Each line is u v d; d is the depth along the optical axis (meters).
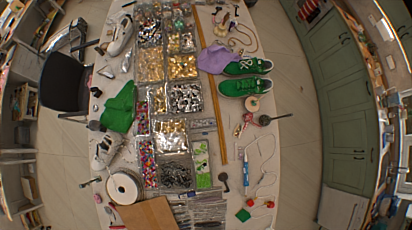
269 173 0.595
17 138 1.337
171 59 0.663
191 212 0.587
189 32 0.690
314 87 1.420
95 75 0.689
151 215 0.571
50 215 1.269
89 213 1.290
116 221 0.584
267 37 1.522
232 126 0.634
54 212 1.279
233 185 0.599
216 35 0.699
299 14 1.197
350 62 0.738
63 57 0.776
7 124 1.128
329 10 0.744
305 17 1.155
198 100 0.637
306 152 1.319
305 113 1.380
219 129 0.627
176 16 0.674
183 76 0.649
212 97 0.647
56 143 1.414
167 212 0.570
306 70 1.453
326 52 1.051
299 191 1.259
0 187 0.614
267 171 0.601
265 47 1.501
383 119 0.455
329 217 0.891
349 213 0.610
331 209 0.908
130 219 0.567
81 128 1.429
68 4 1.814
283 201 1.256
